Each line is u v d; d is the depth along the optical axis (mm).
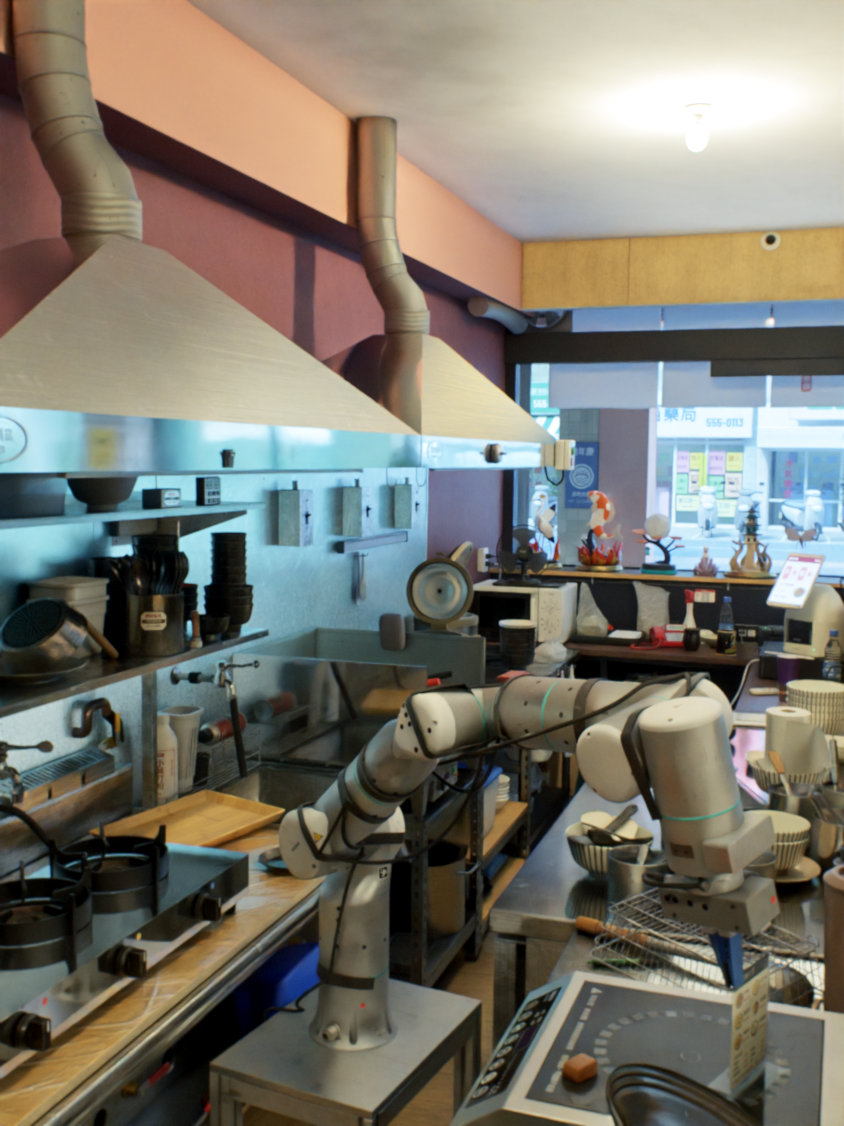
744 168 4337
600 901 2349
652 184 4604
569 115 3695
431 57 3175
